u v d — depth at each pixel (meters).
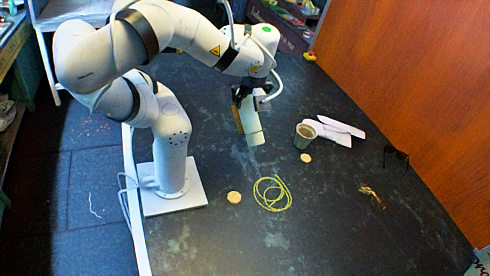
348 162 1.100
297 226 0.816
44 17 1.430
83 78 0.318
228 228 0.759
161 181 0.726
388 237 0.850
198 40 0.471
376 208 0.941
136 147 0.895
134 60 0.357
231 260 0.687
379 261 0.771
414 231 0.892
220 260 0.680
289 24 2.230
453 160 0.974
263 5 2.577
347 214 0.893
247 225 0.781
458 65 0.903
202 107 1.141
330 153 1.116
